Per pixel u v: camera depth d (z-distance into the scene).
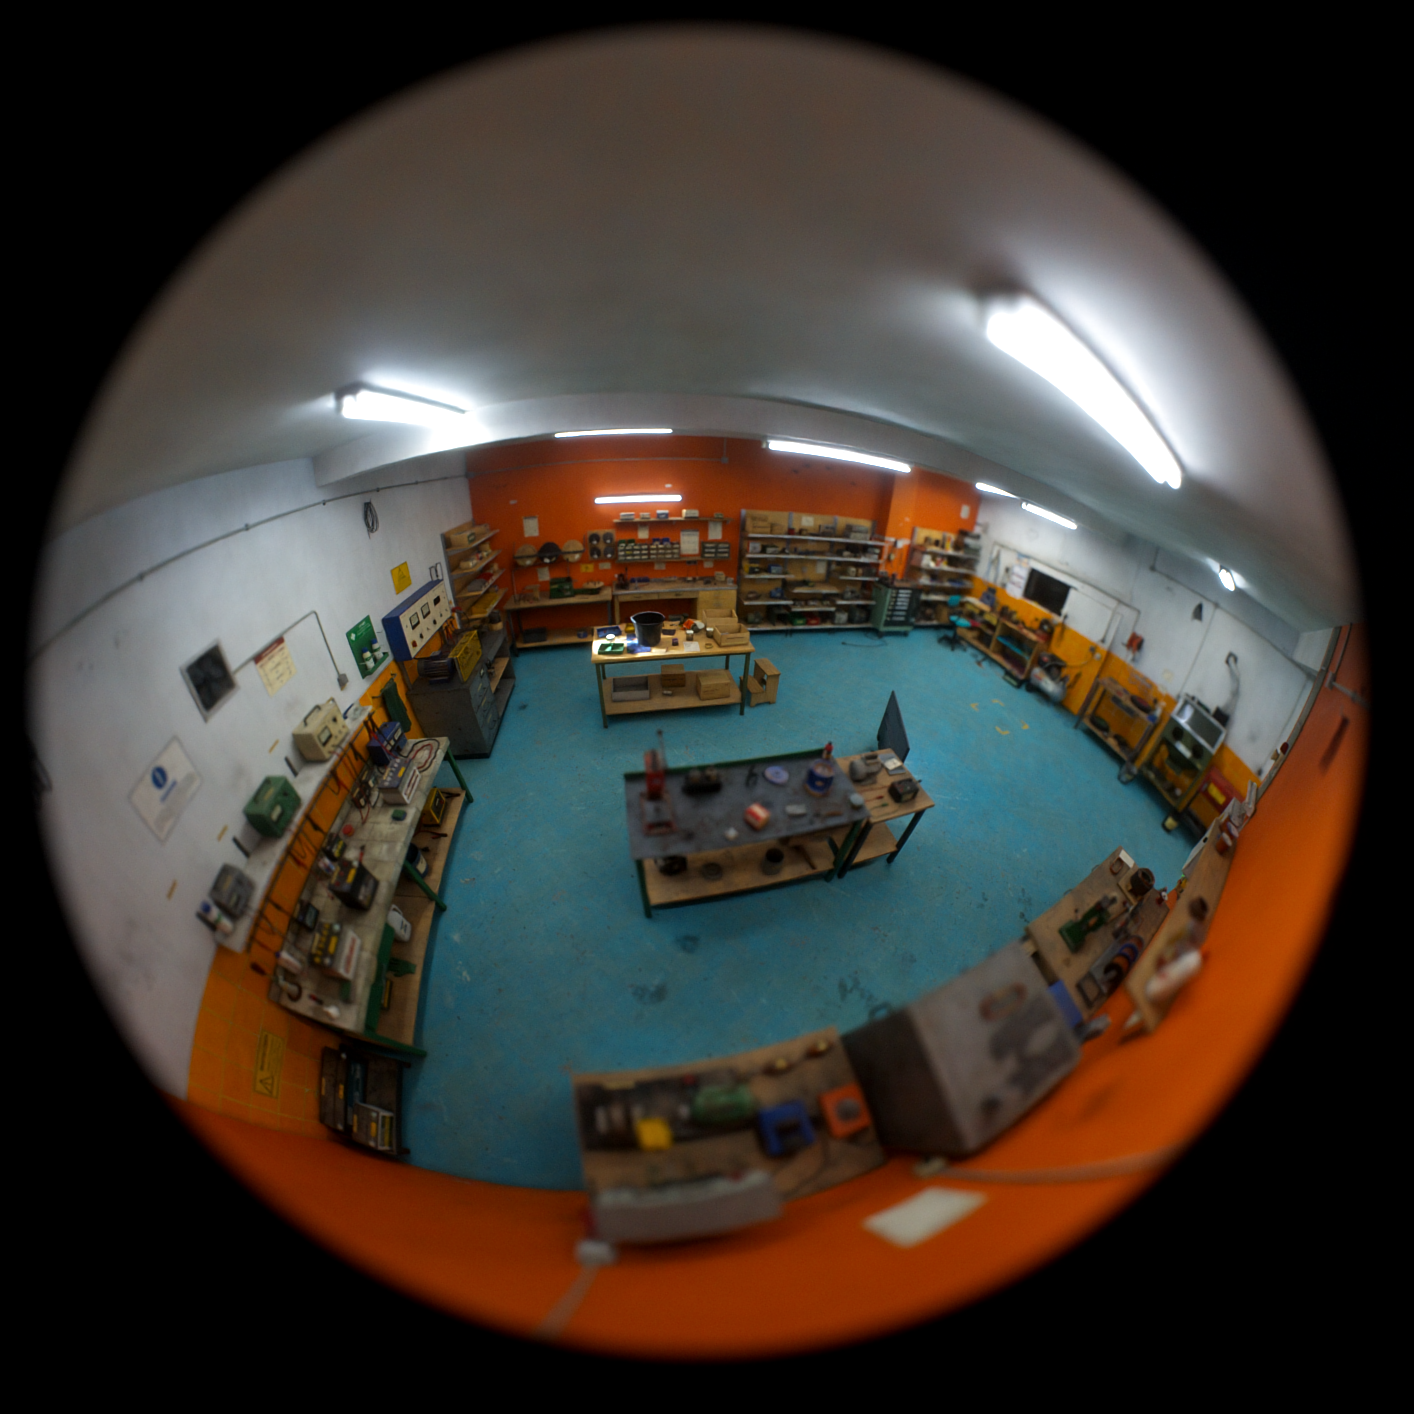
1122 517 2.111
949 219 0.183
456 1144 0.814
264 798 1.057
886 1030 0.877
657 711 4.273
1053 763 3.461
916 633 6.545
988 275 0.276
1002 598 5.753
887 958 1.968
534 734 3.849
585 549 5.183
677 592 5.253
